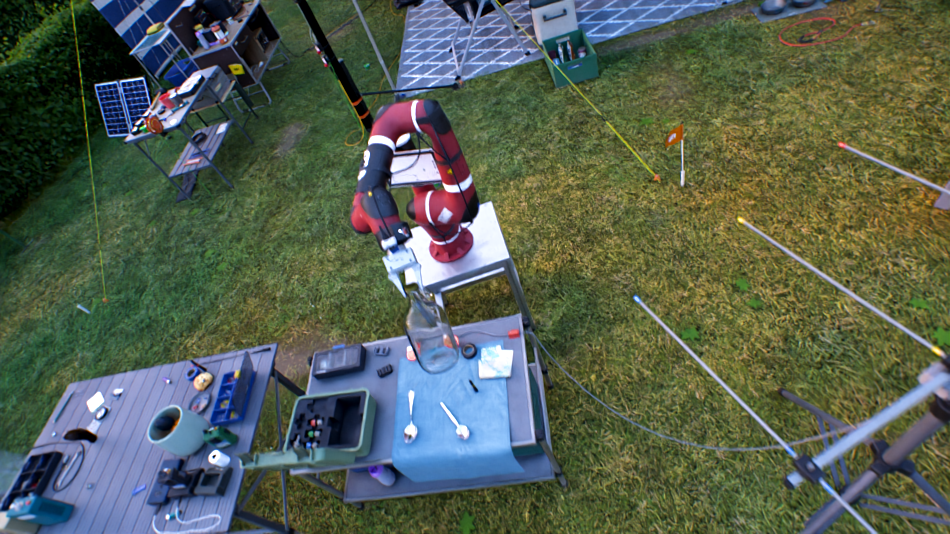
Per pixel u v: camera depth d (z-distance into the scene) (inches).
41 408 127.36
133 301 145.60
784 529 66.59
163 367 82.25
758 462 72.48
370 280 121.57
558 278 105.08
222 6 200.80
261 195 162.58
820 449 71.22
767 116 117.35
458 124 154.07
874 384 74.51
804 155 106.53
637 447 78.85
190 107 156.43
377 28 225.24
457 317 106.24
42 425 123.15
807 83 120.14
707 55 139.50
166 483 62.18
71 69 240.57
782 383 78.44
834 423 60.65
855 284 84.98
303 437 67.14
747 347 83.78
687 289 94.28
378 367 75.05
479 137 146.09
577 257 107.17
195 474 64.91
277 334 119.16
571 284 103.09
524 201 123.35
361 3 255.99
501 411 64.59
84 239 180.12
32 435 121.84
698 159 115.05
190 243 156.86
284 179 163.97
